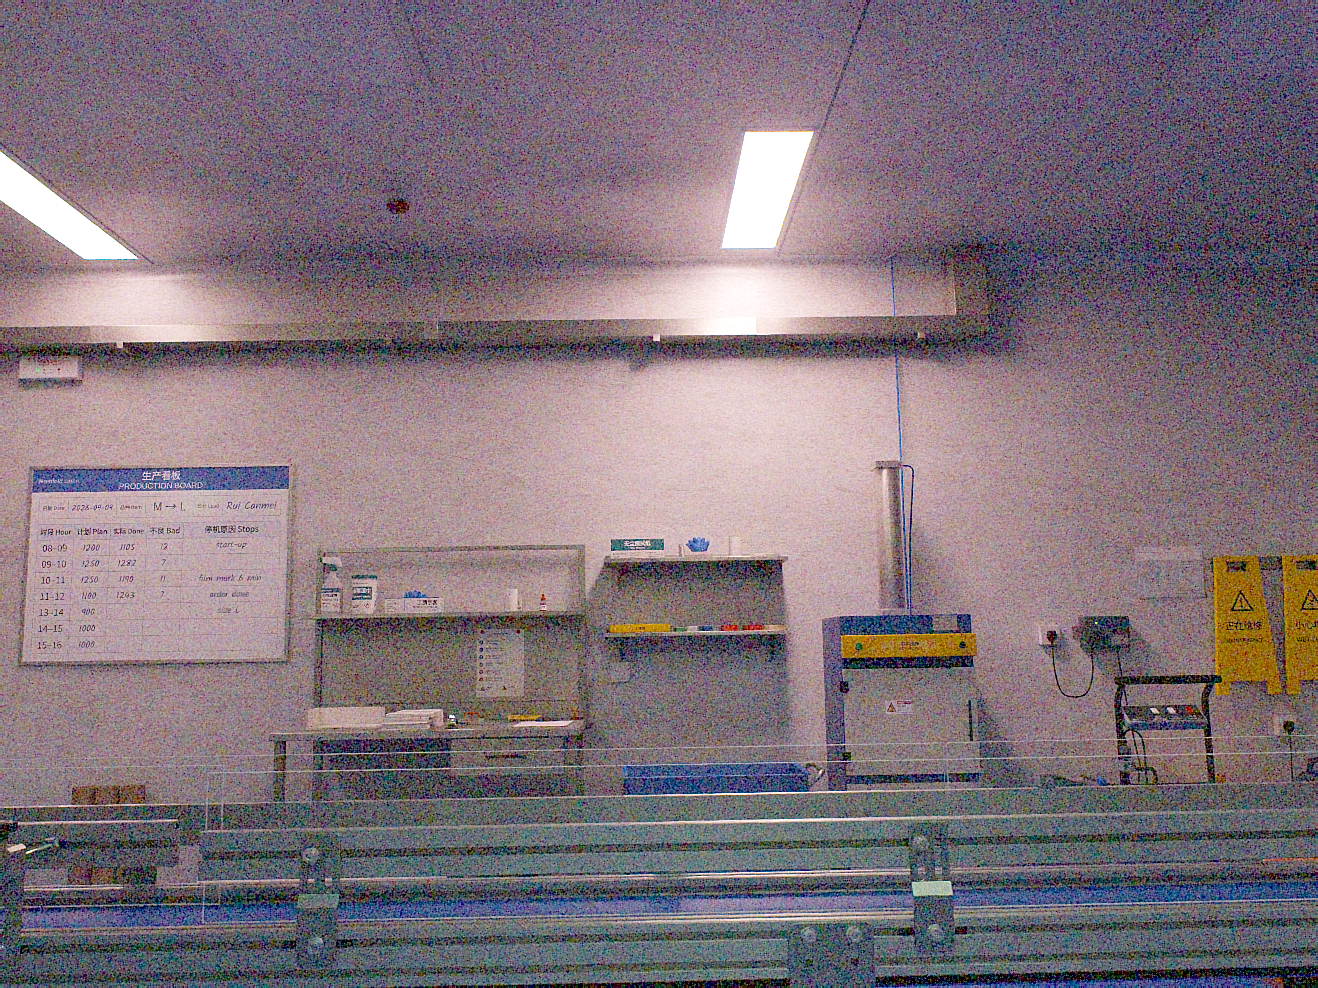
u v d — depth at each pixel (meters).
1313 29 3.331
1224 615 5.059
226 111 3.764
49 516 5.088
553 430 5.186
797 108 3.814
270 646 5.022
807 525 5.142
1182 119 3.939
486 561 5.099
